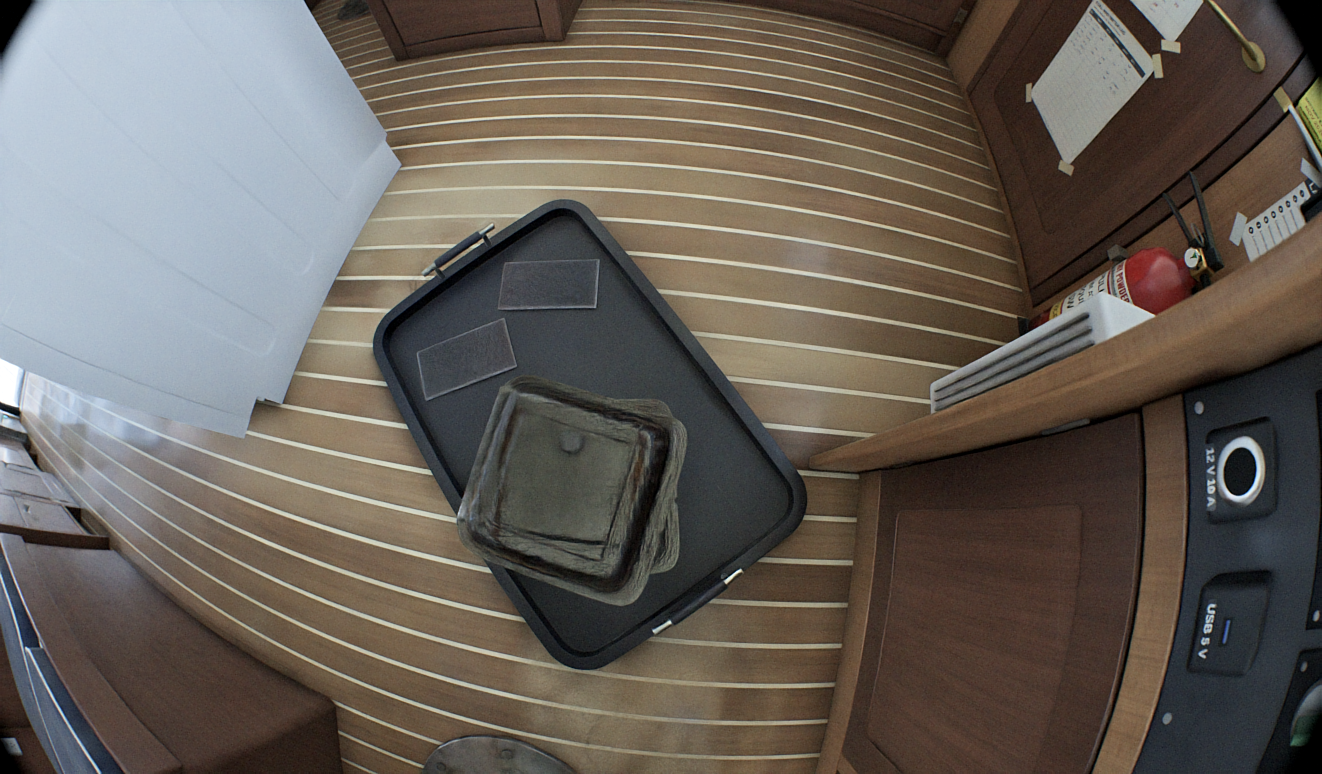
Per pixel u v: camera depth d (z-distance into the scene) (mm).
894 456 439
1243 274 58
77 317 213
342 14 953
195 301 414
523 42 836
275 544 596
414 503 616
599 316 663
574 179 736
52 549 319
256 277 518
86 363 240
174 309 379
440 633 573
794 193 728
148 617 431
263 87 379
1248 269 55
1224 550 88
